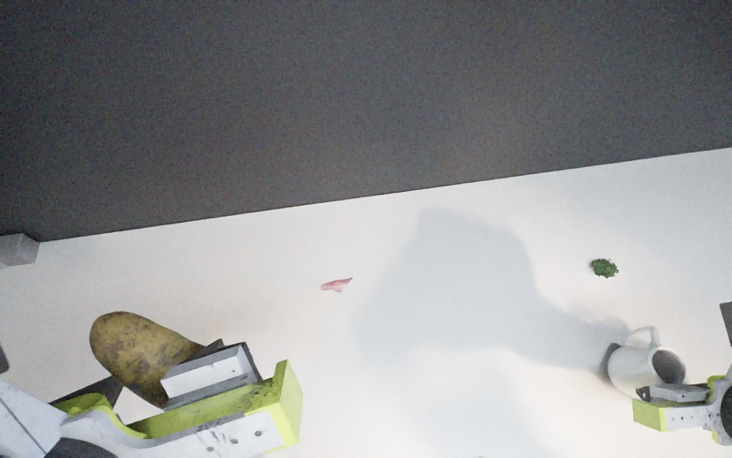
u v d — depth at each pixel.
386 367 0.482
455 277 0.540
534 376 0.475
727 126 0.592
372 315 0.514
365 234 0.573
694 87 0.493
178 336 0.230
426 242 0.567
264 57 0.356
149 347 0.216
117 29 0.309
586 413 0.453
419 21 0.349
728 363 0.478
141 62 0.339
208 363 0.171
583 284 0.533
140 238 0.572
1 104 0.351
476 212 0.591
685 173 0.627
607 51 0.415
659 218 0.585
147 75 0.352
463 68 0.406
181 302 0.523
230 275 0.543
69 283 0.537
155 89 0.367
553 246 0.562
